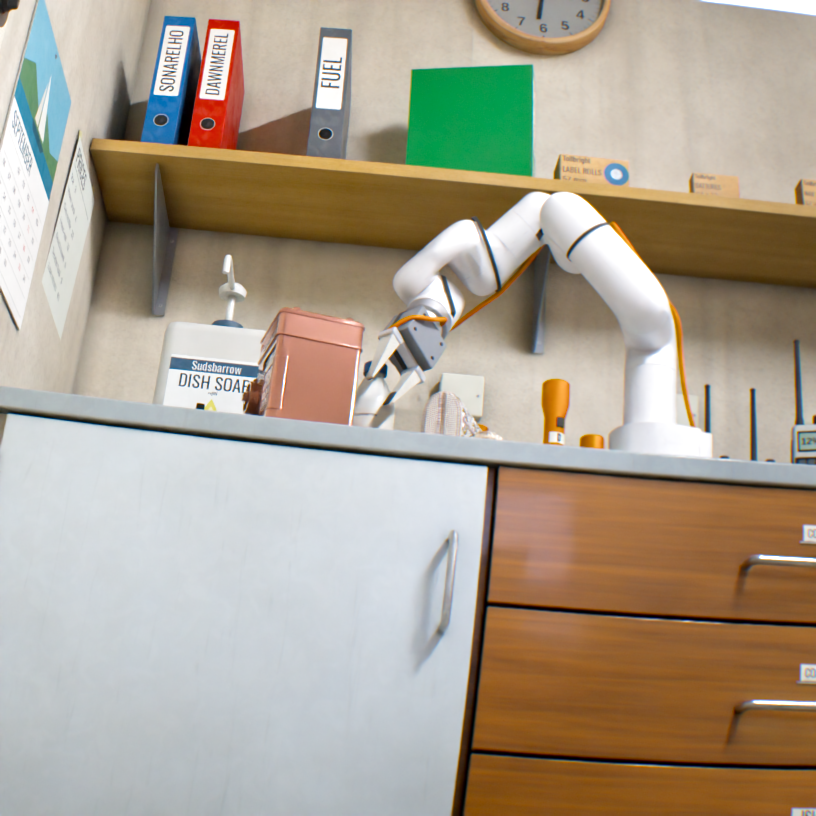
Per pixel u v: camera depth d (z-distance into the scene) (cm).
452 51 270.5
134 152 236.2
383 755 148.6
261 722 152.8
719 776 140.0
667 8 268.9
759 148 249.3
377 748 149.2
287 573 161.7
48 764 153.7
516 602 155.3
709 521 156.0
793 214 212.0
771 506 155.4
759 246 223.2
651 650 149.4
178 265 254.9
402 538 161.7
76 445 174.0
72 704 157.1
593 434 204.2
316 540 163.2
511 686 150.3
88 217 241.2
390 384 237.1
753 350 229.1
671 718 144.7
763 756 140.1
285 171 232.3
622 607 152.7
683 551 154.8
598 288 181.4
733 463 158.5
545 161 254.9
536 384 232.8
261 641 157.9
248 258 253.6
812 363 225.7
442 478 164.7
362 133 263.7
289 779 148.9
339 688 153.5
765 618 148.5
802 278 230.0
